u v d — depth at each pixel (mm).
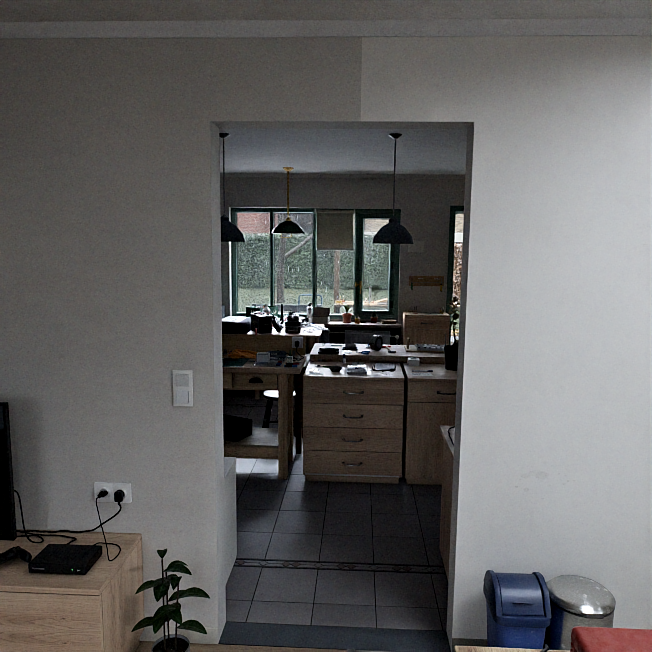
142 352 2418
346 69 2231
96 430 2473
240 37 2234
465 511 2442
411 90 2229
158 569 2545
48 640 2149
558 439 2383
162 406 2445
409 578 3095
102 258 2374
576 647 1116
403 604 2872
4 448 2285
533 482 2412
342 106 2249
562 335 2326
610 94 2197
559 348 2333
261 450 4356
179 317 2391
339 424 4220
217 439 2495
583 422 2368
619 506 2408
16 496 2531
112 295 2392
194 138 2292
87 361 2435
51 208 2356
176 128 2291
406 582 3058
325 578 3086
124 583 2342
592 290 2297
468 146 2348
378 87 2234
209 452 2462
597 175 2238
